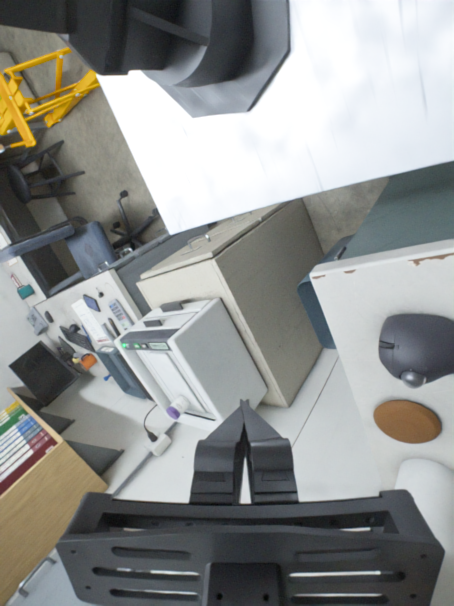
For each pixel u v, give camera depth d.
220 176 0.422
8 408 1.695
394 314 0.397
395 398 0.473
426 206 0.529
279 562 0.097
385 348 0.381
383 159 0.292
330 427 0.920
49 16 0.184
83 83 1.541
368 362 0.468
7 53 1.812
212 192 0.446
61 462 0.986
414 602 0.101
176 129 0.416
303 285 1.101
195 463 0.134
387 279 0.378
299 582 0.101
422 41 0.223
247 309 0.970
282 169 0.365
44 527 0.911
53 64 1.701
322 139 0.317
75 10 0.189
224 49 0.268
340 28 0.247
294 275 1.199
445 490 0.454
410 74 0.238
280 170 0.367
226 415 0.916
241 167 0.395
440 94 0.234
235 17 0.254
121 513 0.113
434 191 0.589
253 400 1.013
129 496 1.014
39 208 2.472
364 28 0.238
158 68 0.282
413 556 0.094
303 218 1.312
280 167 0.365
